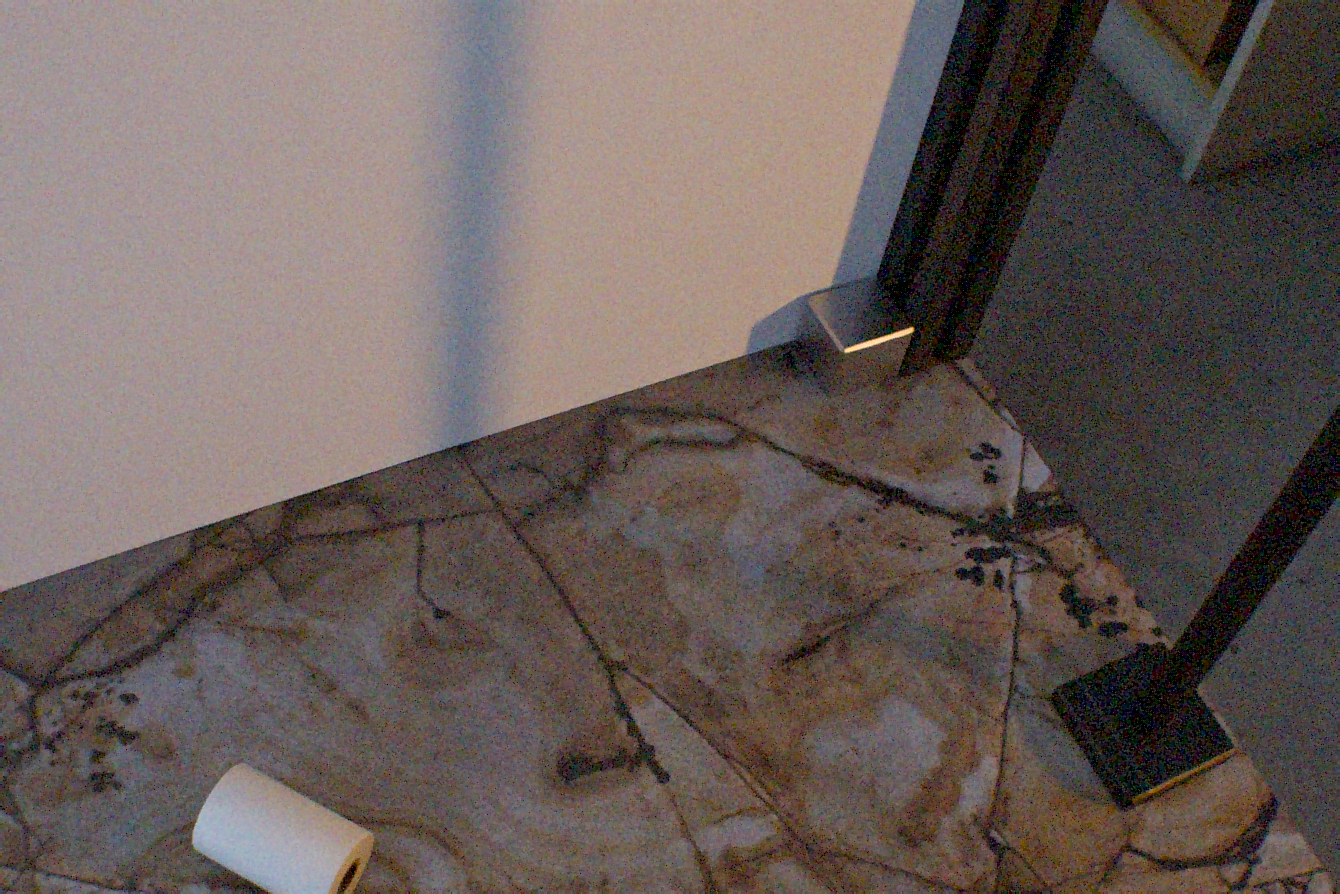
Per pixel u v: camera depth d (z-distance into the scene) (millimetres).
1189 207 2118
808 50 683
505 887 672
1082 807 724
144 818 667
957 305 826
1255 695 1716
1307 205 2153
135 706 695
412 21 577
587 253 722
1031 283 2004
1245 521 1843
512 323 737
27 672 696
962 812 716
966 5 700
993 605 777
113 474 691
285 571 740
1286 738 1691
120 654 707
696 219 738
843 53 695
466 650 730
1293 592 1796
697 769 712
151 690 700
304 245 639
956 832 710
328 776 689
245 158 591
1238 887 710
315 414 723
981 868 702
